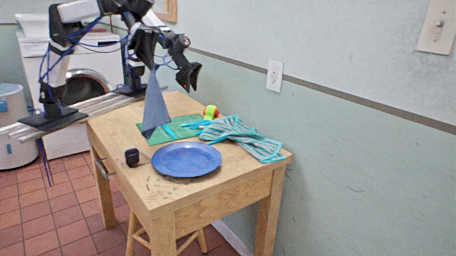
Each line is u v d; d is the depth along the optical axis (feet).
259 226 3.917
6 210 5.722
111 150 3.287
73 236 5.191
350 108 2.741
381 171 2.621
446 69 2.049
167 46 4.070
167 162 3.072
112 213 5.324
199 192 2.682
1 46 7.869
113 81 7.755
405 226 2.544
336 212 3.144
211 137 3.642
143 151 3.300
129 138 3.585
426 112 2.215
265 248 3.959
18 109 6.682
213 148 3.295
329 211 3.222
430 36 2.069
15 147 6.808
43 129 3.517
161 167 2.893
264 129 3.826
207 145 3.355
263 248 3.953
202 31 4.520
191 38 4.835
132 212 4.299
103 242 5.100
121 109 4.487
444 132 2.144
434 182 2.275
